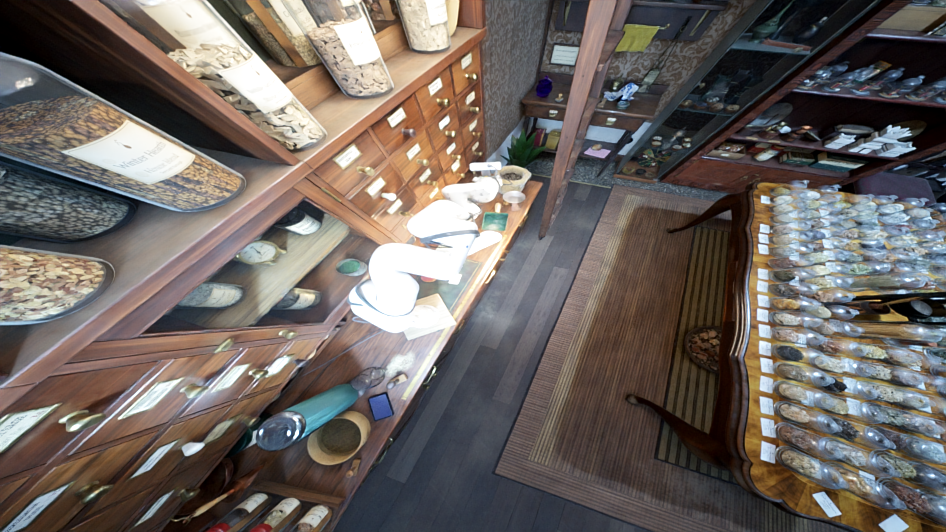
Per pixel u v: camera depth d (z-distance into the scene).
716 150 1.863
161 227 0.305
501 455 1.333
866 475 0.734
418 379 0.779
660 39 1.446
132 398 0.326
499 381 1.517
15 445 0.252
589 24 0.554
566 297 1.774
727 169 1.982
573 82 0.691
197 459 0.477
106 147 0.217
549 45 1.631
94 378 0.282
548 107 1.770
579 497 1.243
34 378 0.234
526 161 1.893
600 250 1.964
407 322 0.579
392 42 0.507
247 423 0.530
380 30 0.477
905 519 0.687
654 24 1.374
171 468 0.434
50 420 0.266
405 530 1.200
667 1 1.210
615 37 0.724
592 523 1.199
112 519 0.384
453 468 1.314
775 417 0.810
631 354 1.574
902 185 1.698
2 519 0.271
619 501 1.233
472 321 1.705
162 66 0.213
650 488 1.255
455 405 1.458
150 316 0.300
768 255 1.111
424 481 1.289
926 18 1.033
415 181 0.681
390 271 0.425
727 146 1.854
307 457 0.686
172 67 0.218
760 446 0.773
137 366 0.313
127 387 0.315
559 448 1.343
